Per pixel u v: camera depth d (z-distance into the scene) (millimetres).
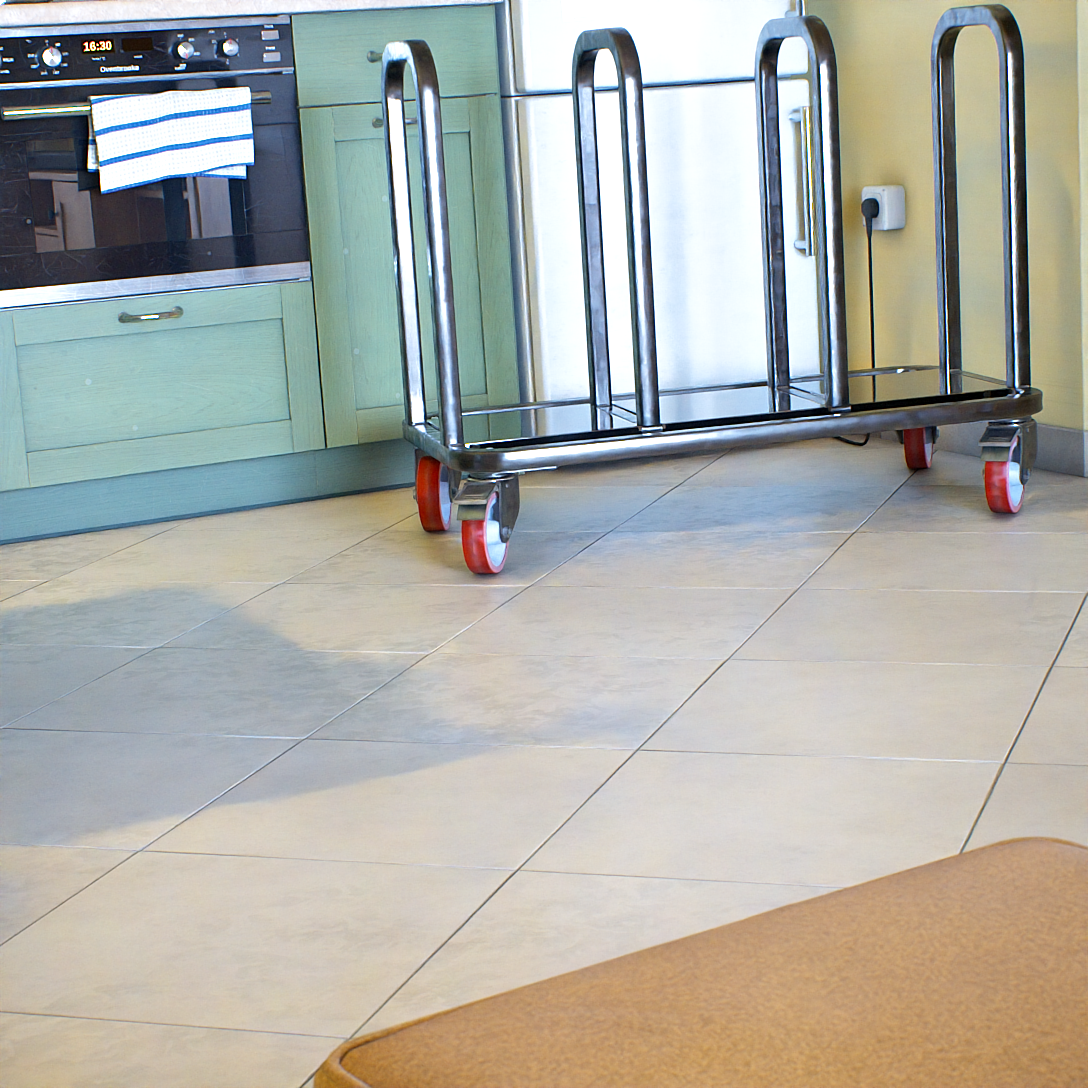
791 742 2637
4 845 2450
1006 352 3914
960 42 4260
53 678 3145
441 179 3597
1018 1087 834
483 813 2454
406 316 3887
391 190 3849
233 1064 1864
